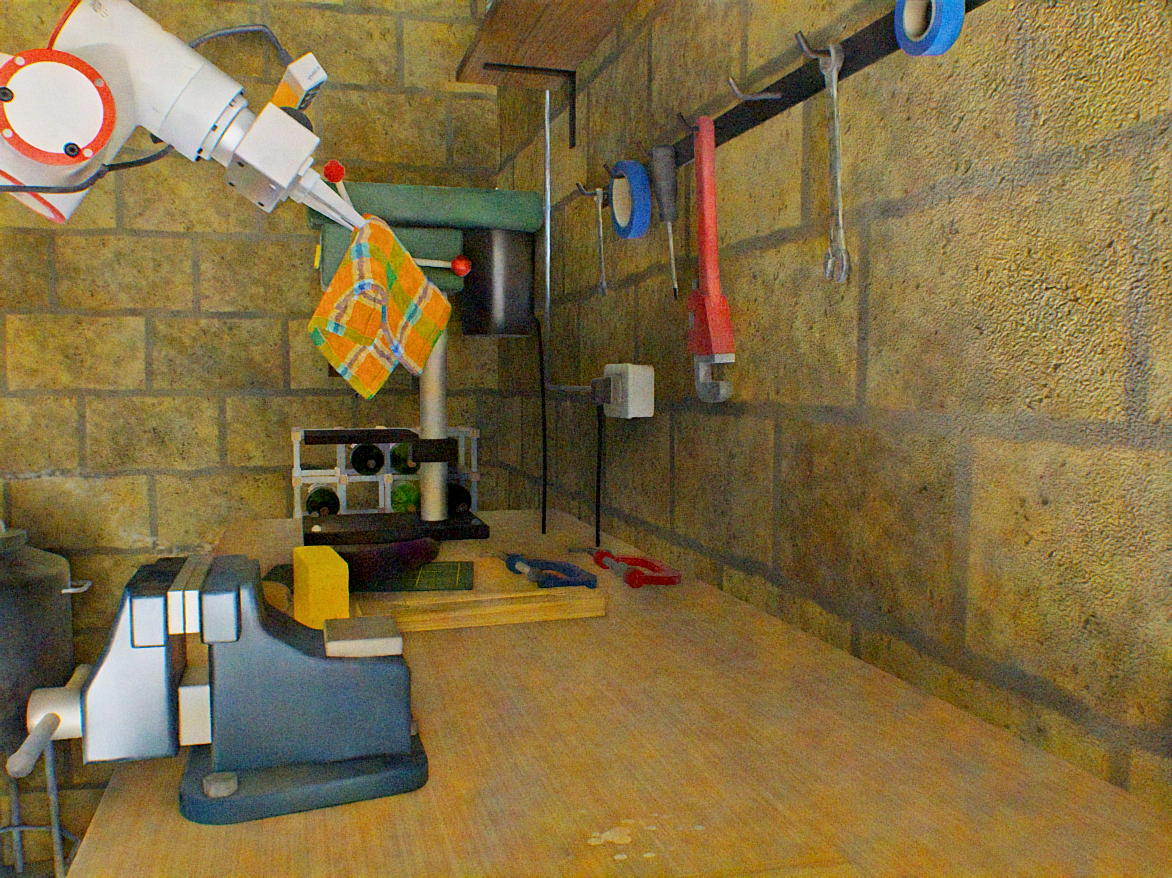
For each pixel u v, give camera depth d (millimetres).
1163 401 581
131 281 2242
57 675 1978
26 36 2146
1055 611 668
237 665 590
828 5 936
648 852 531
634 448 1503
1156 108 580
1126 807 582
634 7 1465
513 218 1581
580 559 1396
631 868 513
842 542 933
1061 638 663
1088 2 628
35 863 2254
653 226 1406
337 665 608
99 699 571
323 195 867
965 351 755
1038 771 638
